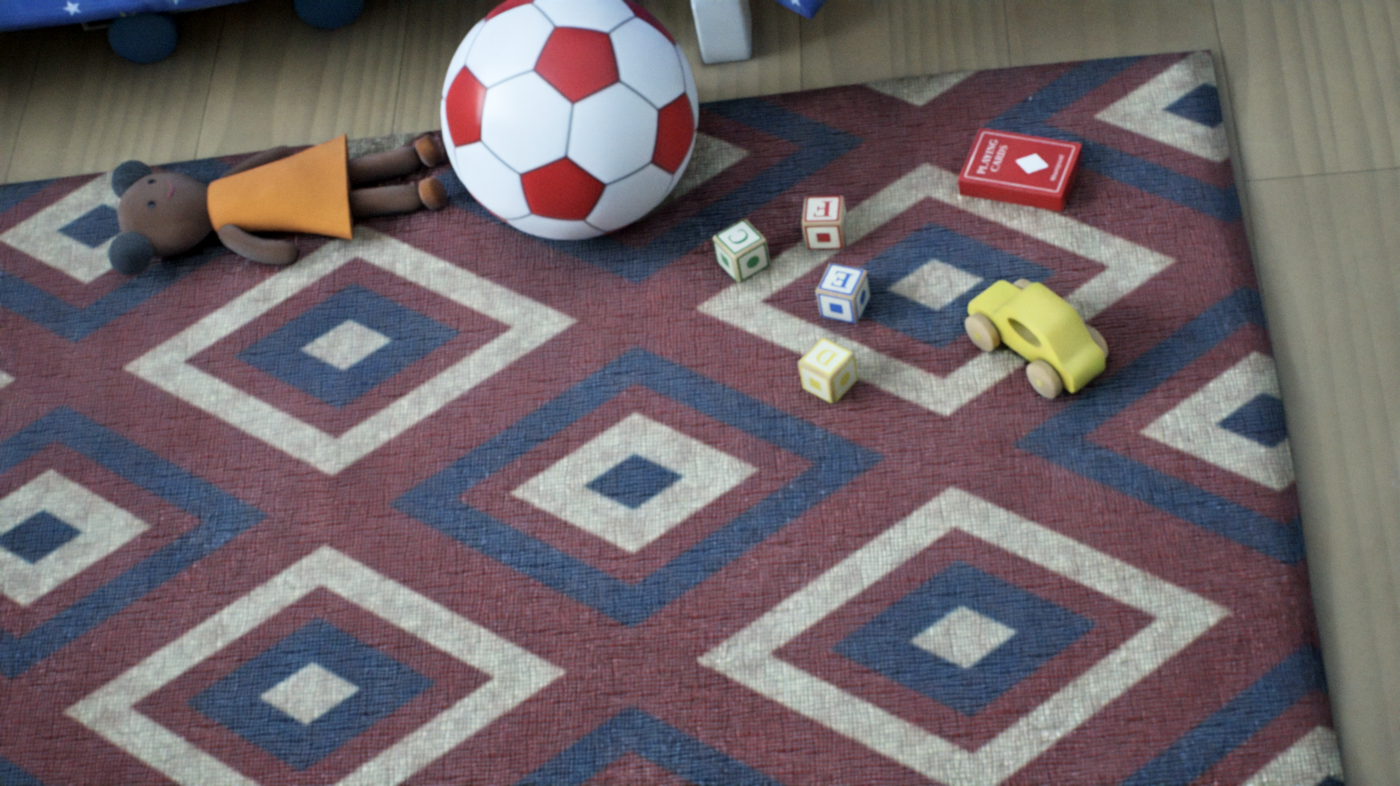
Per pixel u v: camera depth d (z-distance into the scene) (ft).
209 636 6.901
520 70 7.139
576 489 7.046
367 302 7.601
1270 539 6.618
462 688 6.681
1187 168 7.480
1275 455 6.785
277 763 6.611
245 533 7.110
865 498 6.888
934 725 6.411
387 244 7.741
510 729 6.580
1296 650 6.394
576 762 6.489
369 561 6.988
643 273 7.518
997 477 6.870
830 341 7.106
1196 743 6.268
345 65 8.327
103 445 7.392
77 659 6.913
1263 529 6.641
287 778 6.577
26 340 7.705
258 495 7.191
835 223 7.387
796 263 7.458
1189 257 7.263
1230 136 7.579
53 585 7.088
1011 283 7.295
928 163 7.637
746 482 6.979
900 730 6.415
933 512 6.827
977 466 6.903
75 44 8.600
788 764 6.399
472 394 7.315
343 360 7.468
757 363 7.240
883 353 7.198
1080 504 6.775
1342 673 6.366
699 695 6.566
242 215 7.742
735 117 7.874
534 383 7.309
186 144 8.198
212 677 6.813
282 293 7.674
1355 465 6.763
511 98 7.137
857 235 7.494
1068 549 6.690
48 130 8.342
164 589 7.025
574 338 7.395
